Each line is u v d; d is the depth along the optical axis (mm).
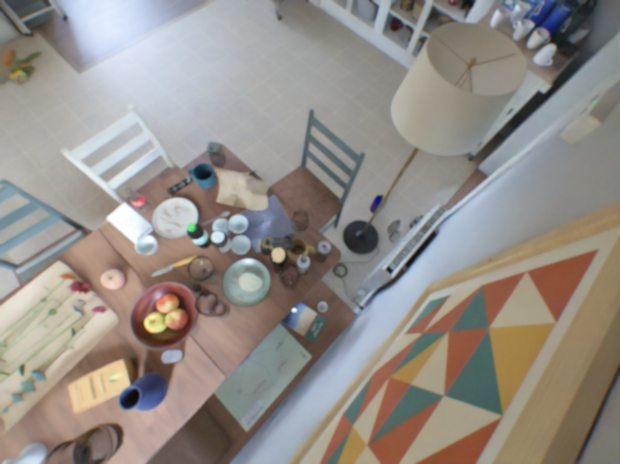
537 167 831
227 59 2758
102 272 1257
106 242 1305
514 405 238
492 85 969
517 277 401
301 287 1291
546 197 582
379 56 2908
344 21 3033
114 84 2564
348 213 2266
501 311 368
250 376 1418
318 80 2740
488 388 279
